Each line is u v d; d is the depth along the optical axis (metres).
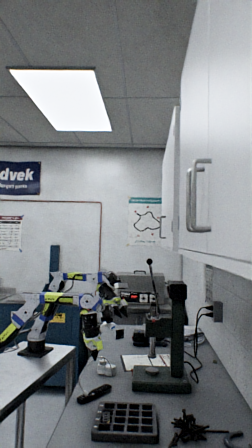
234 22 0.463
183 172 1.073
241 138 0.415
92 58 2.040
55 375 3.235
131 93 2.510
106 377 1.566
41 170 3.986
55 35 1.819
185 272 3.560
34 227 3.938
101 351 1.931
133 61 2.062
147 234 3.881
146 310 3.207
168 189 1.802
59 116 2.974
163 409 1.281
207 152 0.650
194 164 0.605
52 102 2.673
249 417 1.238
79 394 1.387
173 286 1.472
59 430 1.122
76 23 1.713
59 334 3.263
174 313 1.502
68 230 3.920
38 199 3.961
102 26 1.732
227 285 1.739
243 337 1.440
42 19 1.689
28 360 1.671
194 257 0.786
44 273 3.893
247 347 1.381
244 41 0.412
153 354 1.514
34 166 3.983
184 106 1.088
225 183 0.494
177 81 2.304
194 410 1.279
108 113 2.870
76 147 3.991
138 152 3.960
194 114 0.846
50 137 3.648
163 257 3.857
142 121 3.090
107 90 2.470
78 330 3.259
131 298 3.377
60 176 3.972
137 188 3.928
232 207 0.451
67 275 1.714
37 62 2.102
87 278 1.675
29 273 3.899
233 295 1.617
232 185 0.454
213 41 0.614
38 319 1.767
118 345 2.049
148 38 1.824
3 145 4.003
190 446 1.053
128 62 2.075
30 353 1.731
